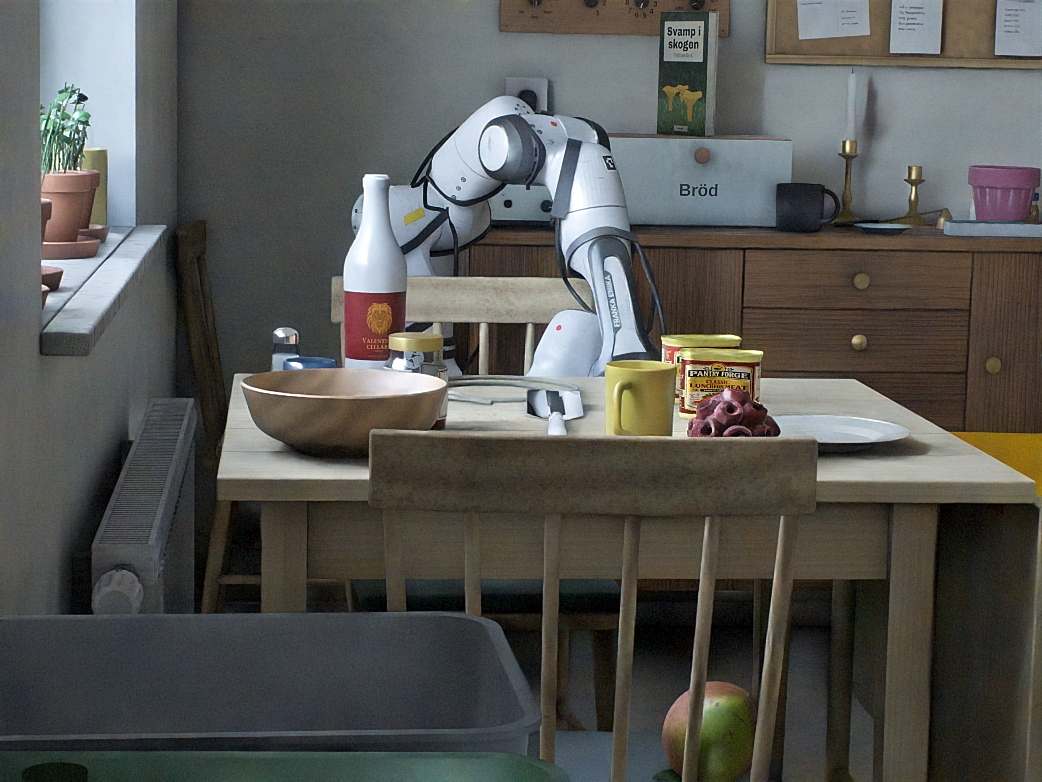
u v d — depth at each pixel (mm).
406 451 2038
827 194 4789
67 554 2359
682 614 4874
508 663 1240
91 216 3214
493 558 2476
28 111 1972
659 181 4477
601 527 2483
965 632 2738
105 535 2327
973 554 2709
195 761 1062
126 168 3361
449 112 4689
